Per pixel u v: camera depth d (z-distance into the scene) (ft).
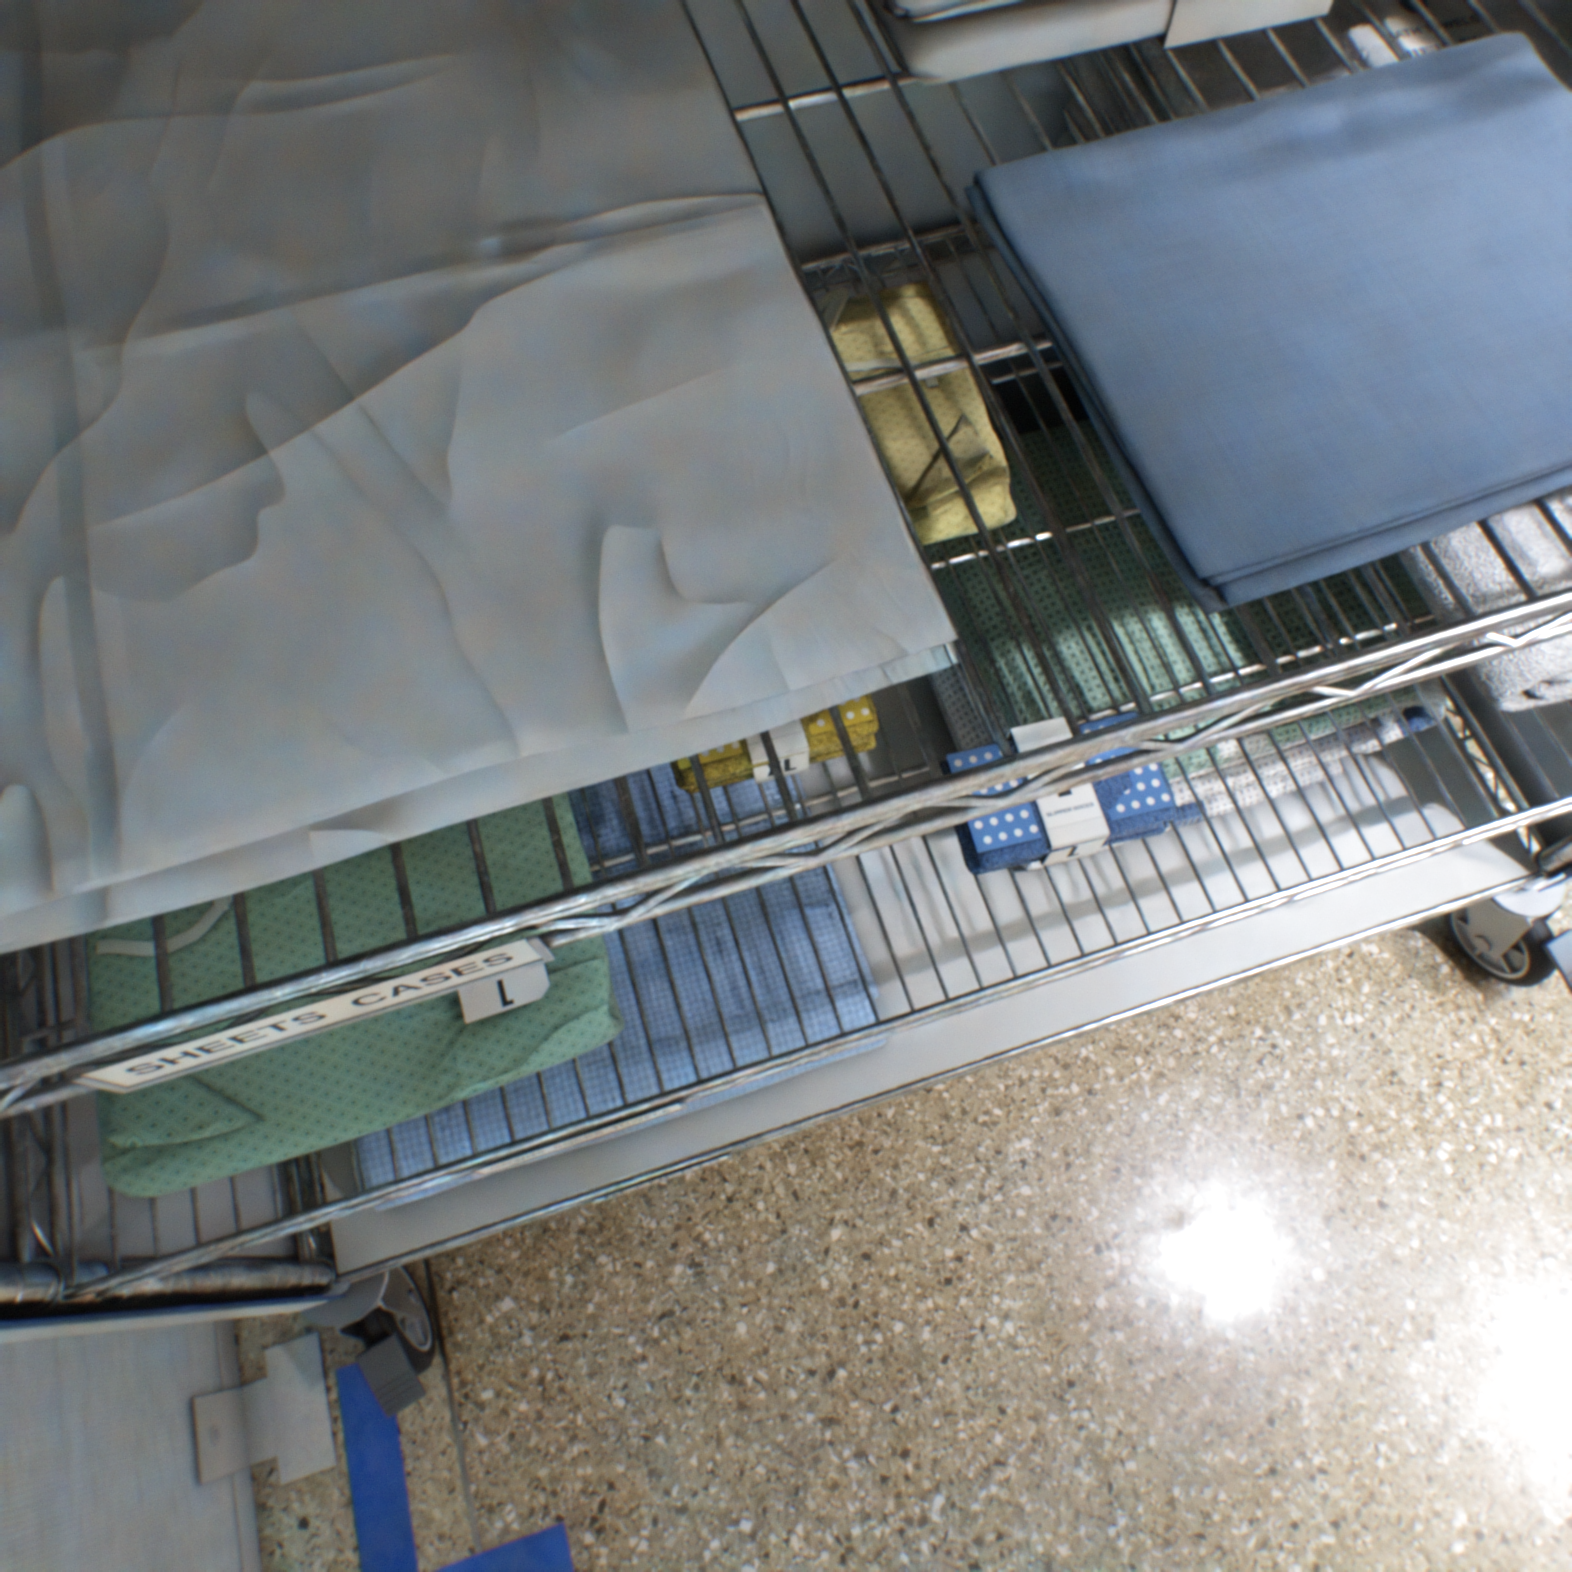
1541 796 3.717
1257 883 3.641
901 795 1.081
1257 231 1.364
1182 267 1.341
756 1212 3.875
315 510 1.203
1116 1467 3.580
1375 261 1.345
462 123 1.435
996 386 3.812
